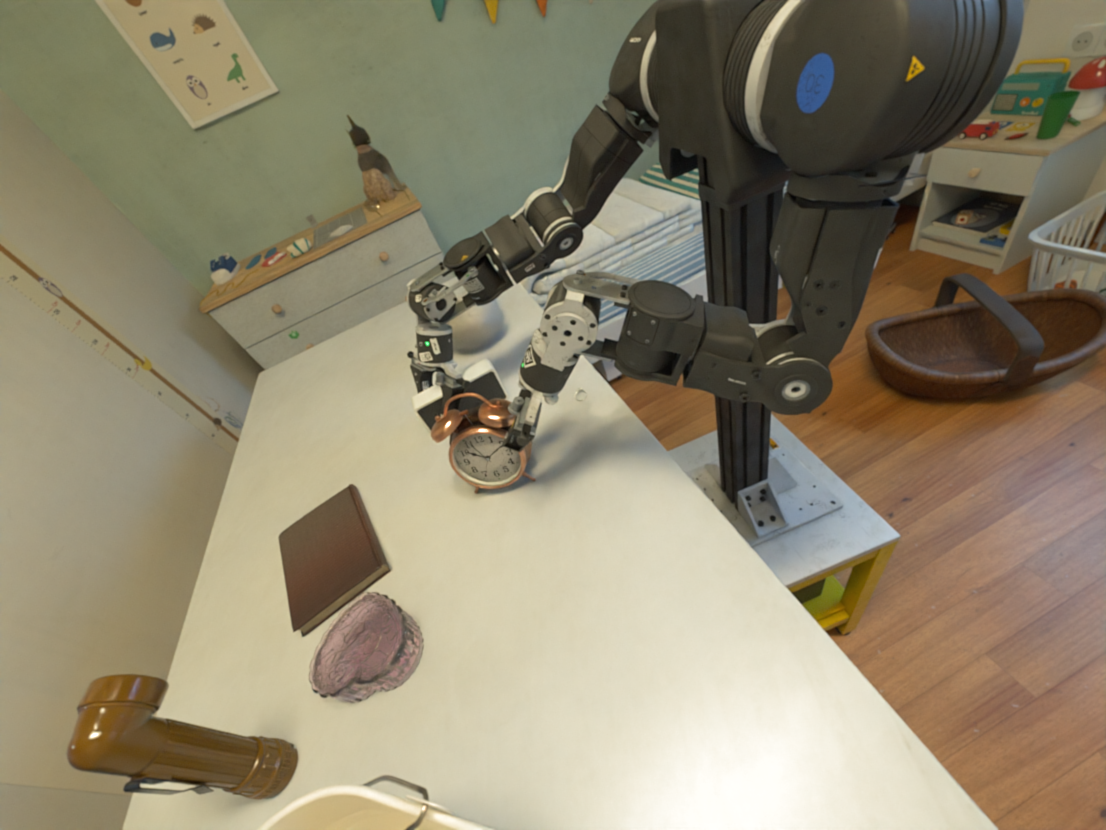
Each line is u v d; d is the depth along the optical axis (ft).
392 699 1.533
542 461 2.091
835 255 1.058
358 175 6.072
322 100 5.492
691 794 1.125
